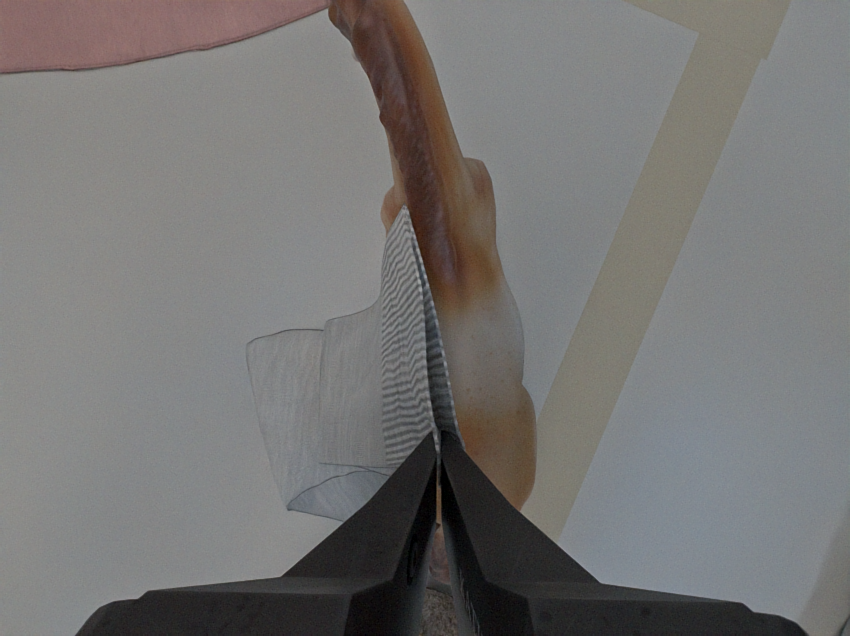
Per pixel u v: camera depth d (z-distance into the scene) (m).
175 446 0.266
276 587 0.052
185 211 0.264
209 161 0.263
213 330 0.265
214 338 0.265
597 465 0.267
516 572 0.067
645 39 0.263
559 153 0.264
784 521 0.268
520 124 0.264
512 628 0.052
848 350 0.267
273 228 0.264
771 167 0.265
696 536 0.268
